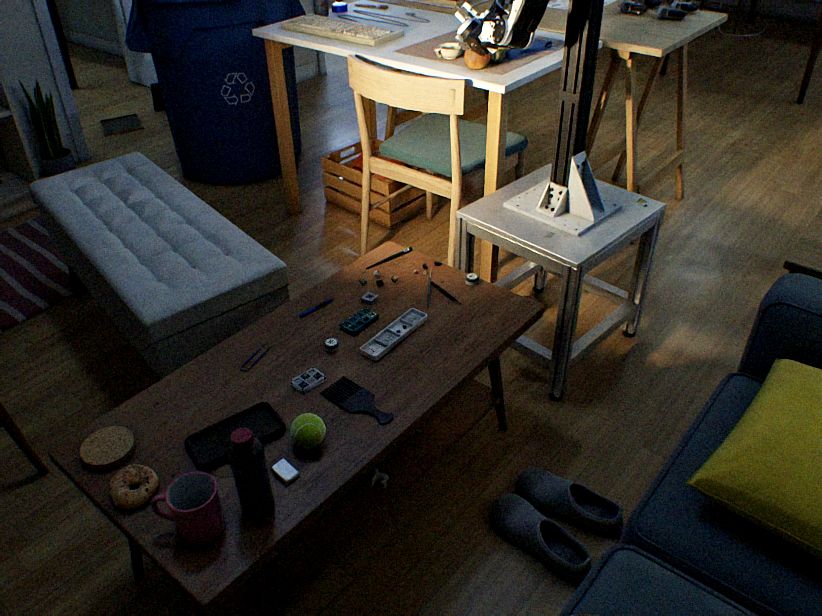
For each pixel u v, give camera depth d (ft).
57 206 6.698
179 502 3.703
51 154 10.266
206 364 4.878
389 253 6.049
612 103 12.955
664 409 6.348
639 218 6.128
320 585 4.965
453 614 4.763
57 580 5.012
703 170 10.505
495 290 5.555
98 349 7.231
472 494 5.609
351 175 9.181
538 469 5.596
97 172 7.319
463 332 5.119
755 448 3.596
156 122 12.632
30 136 10.500
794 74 14.337
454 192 7.132
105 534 5.343
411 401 4.535
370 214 9.279
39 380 6.843
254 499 3.681
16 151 9.740
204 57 9.159
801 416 3.731
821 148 11.154
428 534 5.305
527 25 5.115
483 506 5.510
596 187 6.053
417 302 5.441
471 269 6.650
